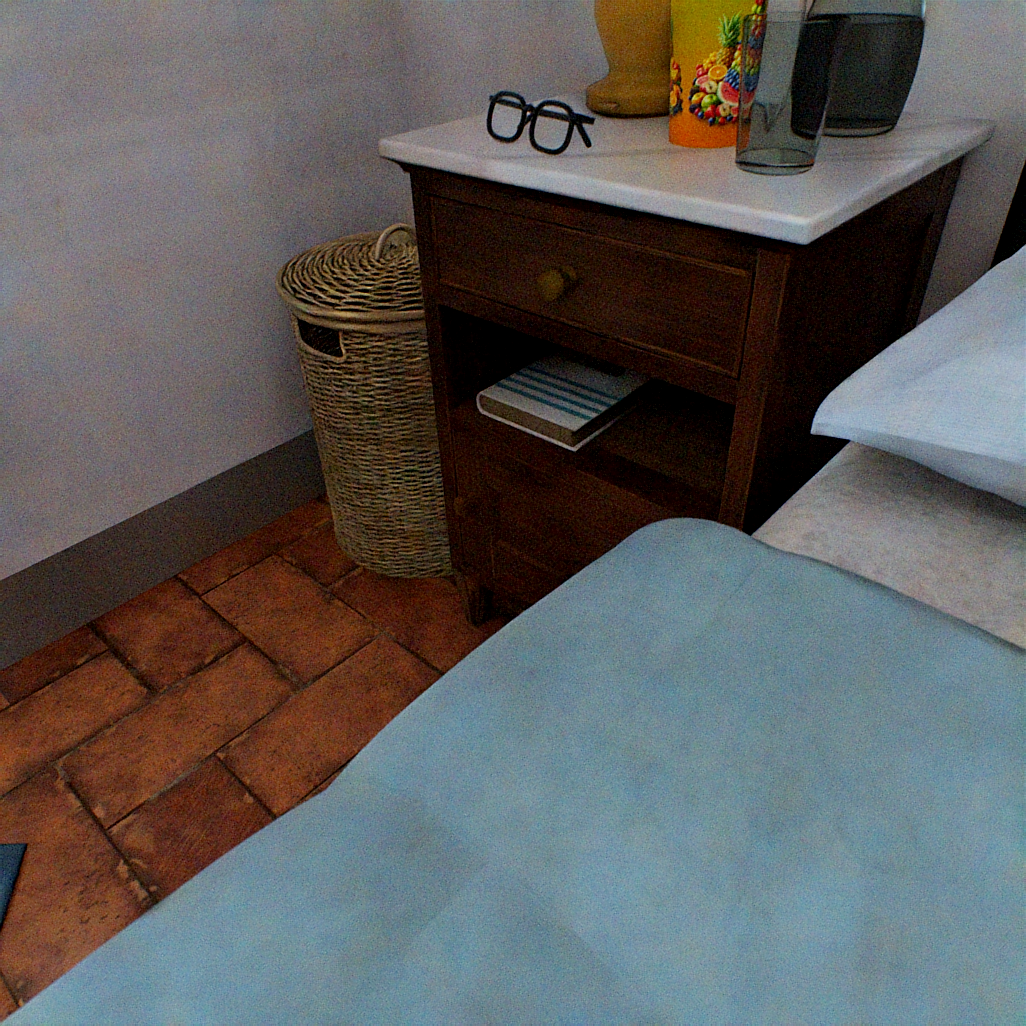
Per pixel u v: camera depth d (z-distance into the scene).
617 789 0.237
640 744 0.250
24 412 0.982
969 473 0.346
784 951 0.198
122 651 1.108
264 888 0.223
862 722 0.249
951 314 0.415
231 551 1.280
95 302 0.994
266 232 1.131
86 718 1.015
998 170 0.751
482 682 0.288
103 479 1.091
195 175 1.026
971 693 0.256
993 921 0.198
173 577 1.235
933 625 0.282
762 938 0.200
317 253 1.107
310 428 1.326
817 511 0.396
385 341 0.977
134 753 0.968
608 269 0.666
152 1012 0.194
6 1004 0.744
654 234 0.618
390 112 1.207
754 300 0.585
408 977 0.198
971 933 0.196
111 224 0.973
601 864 0.219
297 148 1.117
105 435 1.070
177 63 0.959
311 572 1.232
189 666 1.081
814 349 0.678
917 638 0.277
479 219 0.740
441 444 0.954
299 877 0.224
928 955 0.193
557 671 0.279
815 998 0.189
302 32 1.059
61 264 0.949
